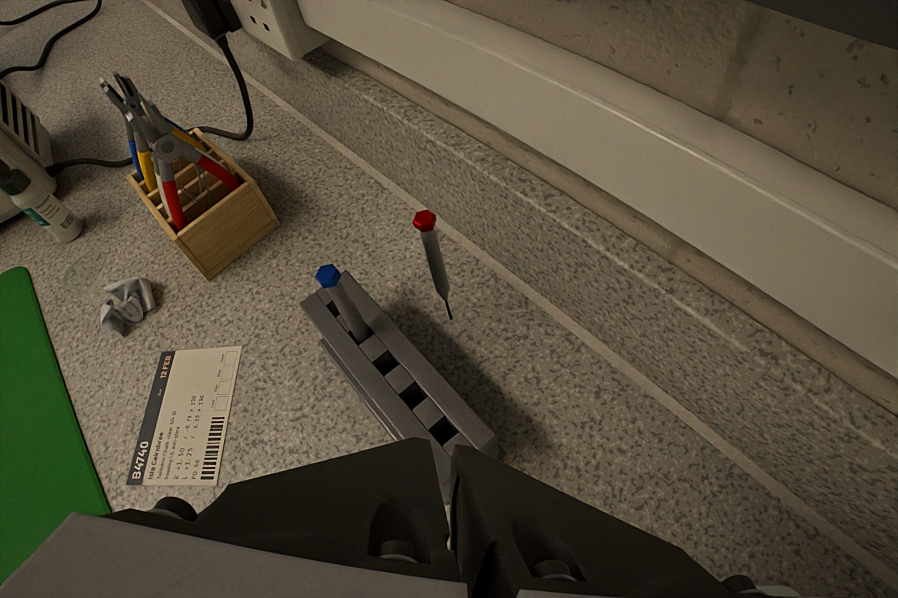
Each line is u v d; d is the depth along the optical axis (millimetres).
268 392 331
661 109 176
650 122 173
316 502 67
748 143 162
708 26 152
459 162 306
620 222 256
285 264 391
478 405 309
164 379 346
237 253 399
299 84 438
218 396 333
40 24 768
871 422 187
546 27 206
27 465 318
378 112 348
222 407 328
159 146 315
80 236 447
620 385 303
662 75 178
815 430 205
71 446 322
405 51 255
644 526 257
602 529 76
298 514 62
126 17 727
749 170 155
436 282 300
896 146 131
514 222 303
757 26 140
